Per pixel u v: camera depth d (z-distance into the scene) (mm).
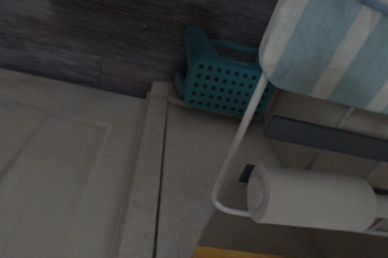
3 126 818
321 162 707
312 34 173
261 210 227
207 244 594
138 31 1001
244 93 909
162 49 1046
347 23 170
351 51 181
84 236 617
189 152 828
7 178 693
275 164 899
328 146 245
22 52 1036
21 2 930
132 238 542
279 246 641
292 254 633
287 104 940
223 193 729
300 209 221
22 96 954
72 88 1077
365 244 532
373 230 340
